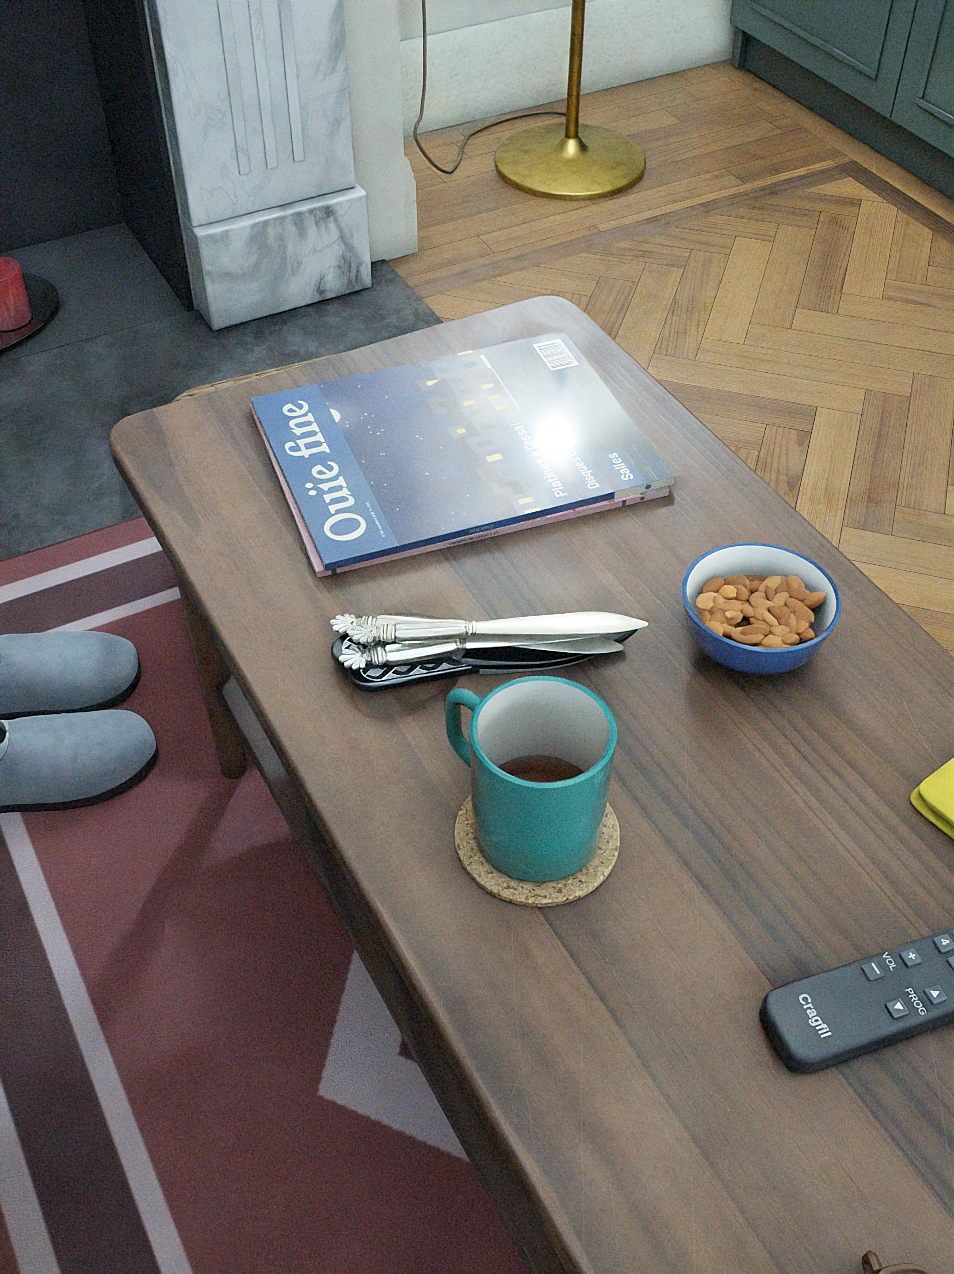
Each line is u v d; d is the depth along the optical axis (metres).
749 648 0.872
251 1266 1.070
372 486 1.043
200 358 1.935
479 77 2.416
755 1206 0.676
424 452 1.072
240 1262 1.072
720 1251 0.660
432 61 2.355
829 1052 0.714
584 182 2.273
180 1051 1.196
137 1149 1.135
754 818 0.841
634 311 2.030
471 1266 1.070
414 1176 1.120
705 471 1.077
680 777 0.863
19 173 2.074
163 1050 1.197
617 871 0.814
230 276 1.935
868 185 2.300
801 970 0.767
